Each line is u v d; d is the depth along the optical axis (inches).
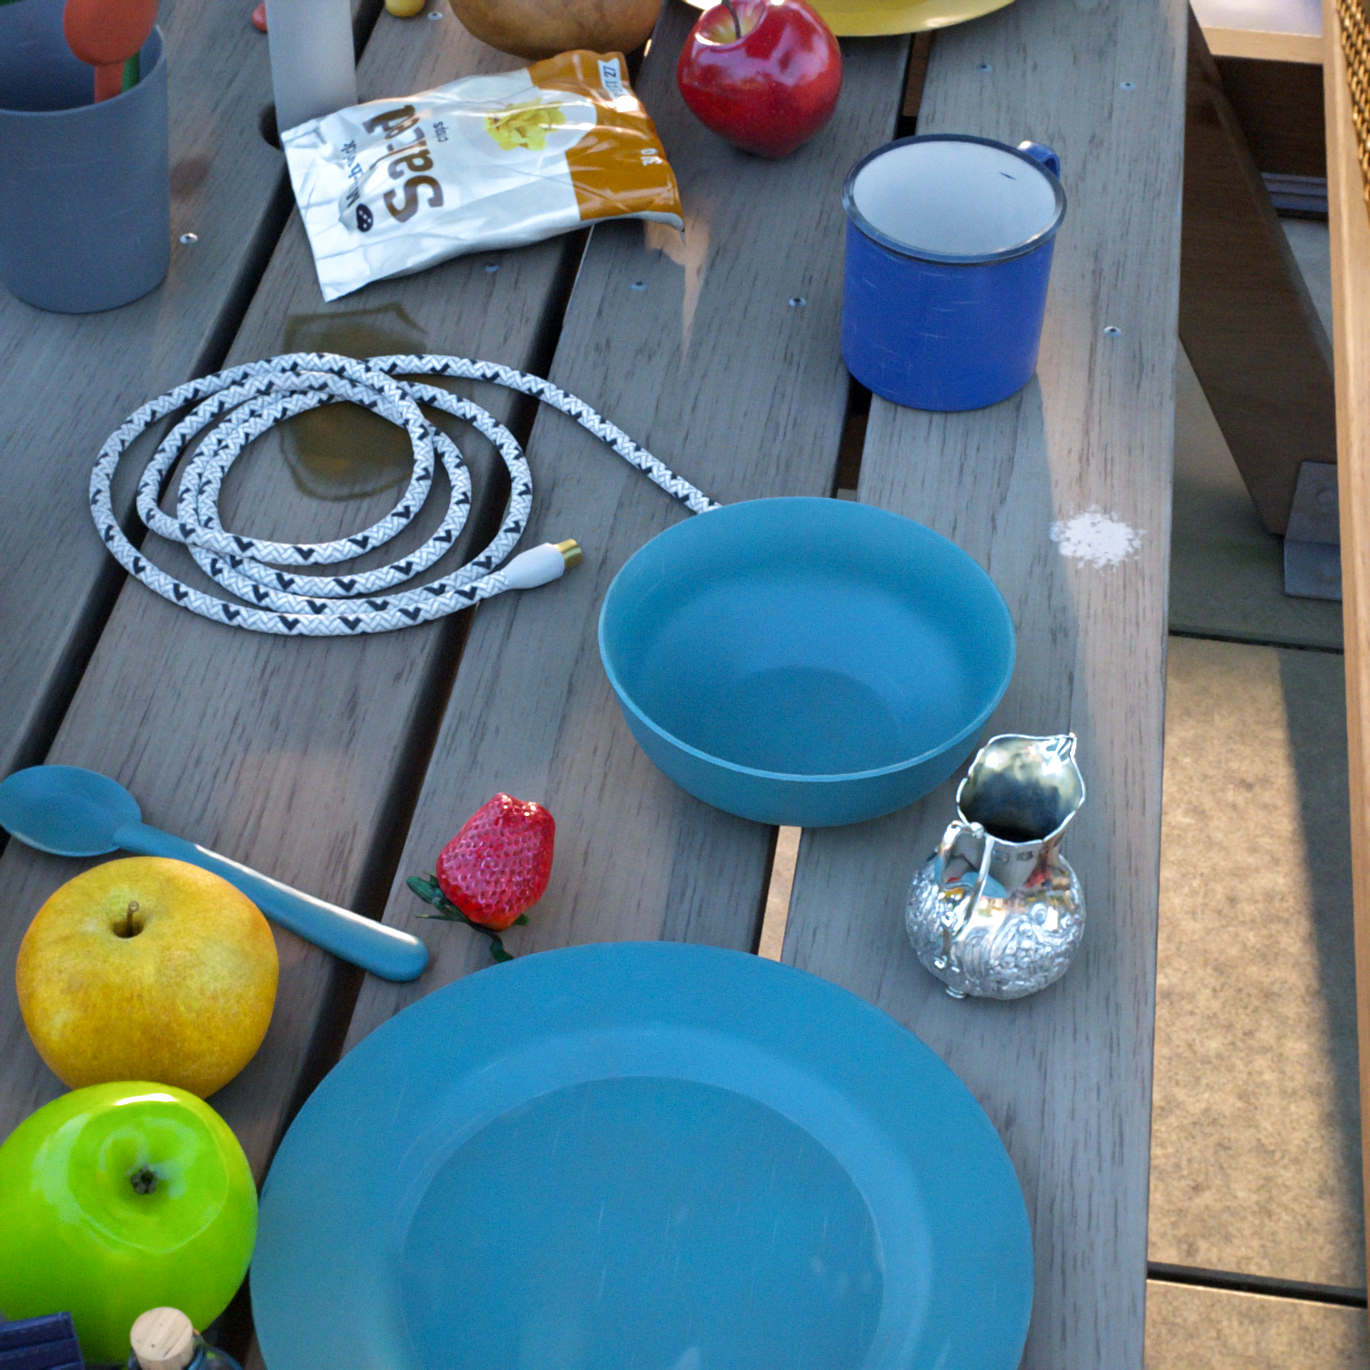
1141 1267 32.27
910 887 34.98
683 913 36.14
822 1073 33.55
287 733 38.46
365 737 38.43
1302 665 82.88
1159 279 46.68
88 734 38.39
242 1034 32.62
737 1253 32.12
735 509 38.74
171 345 44.92
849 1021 33.98
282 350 44.87
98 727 38.49
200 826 37.15
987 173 44.32
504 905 35.02
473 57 51.53
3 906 36.05
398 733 38.49
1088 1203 32.89
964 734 35.49
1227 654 83.18
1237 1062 71.84
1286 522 86.53
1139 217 48.02
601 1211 32.52
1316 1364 65.29
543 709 38.88
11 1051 34.32
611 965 34.57
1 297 45.81
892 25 51.28
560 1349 31.15
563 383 44.35
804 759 38.02
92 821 37.06
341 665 39.48
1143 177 48.93
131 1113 29.83
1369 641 57.58
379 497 42.21
